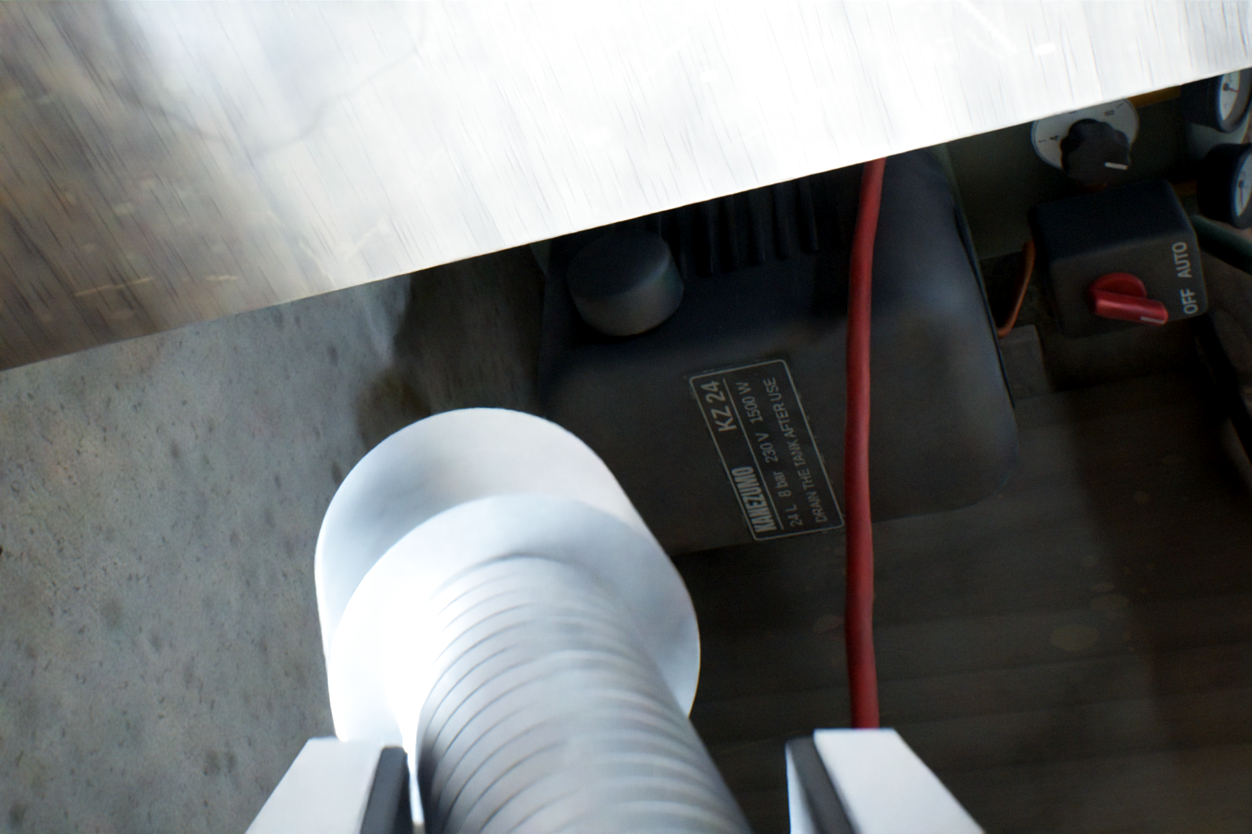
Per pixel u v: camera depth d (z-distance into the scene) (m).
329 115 0.393
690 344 0.876
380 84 0.385
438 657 0.109
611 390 0.892
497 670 0.104
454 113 0.387
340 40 0.380
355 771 0.101
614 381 0.890
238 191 0.412
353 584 0.118
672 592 0.119
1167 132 0.964
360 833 0.093
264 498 0.865
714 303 0.886
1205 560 1.111
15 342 0.459
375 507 0.125
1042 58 0.353
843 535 1.265
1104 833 0.983
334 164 0.402
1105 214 0.944
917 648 1.150
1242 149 0.941
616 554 0.118
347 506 0.131
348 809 0.095
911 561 1.216
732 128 0.377
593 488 0.122
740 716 1.165
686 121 0.377
